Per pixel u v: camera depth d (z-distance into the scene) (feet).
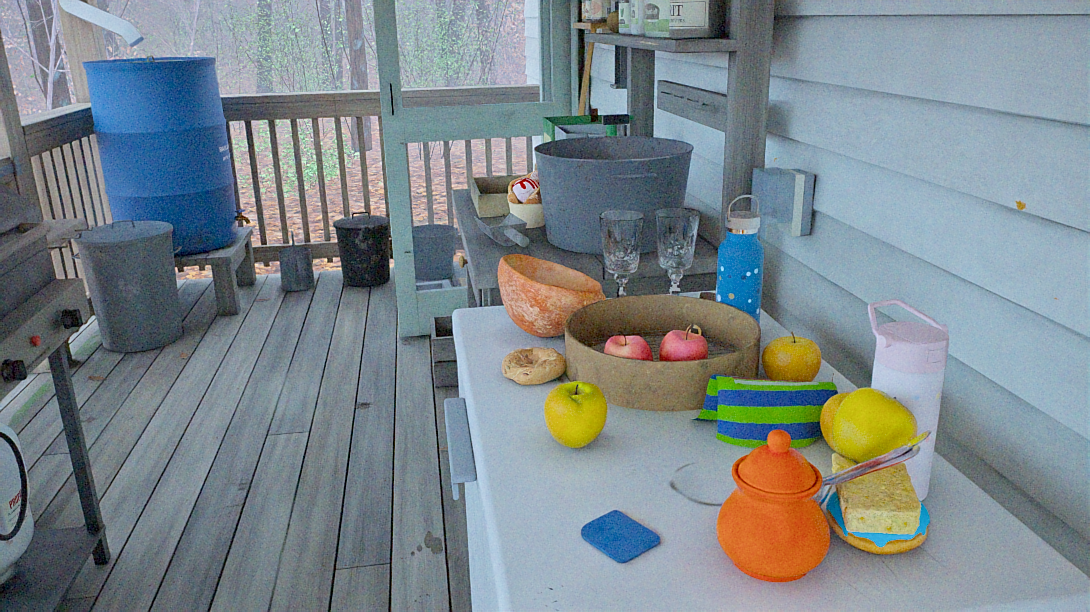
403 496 8.299
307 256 14.643
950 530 2.793
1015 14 3.448
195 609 6.770
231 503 8.246
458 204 7.371
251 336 12.599
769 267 6.025
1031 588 2.508
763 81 5.308
